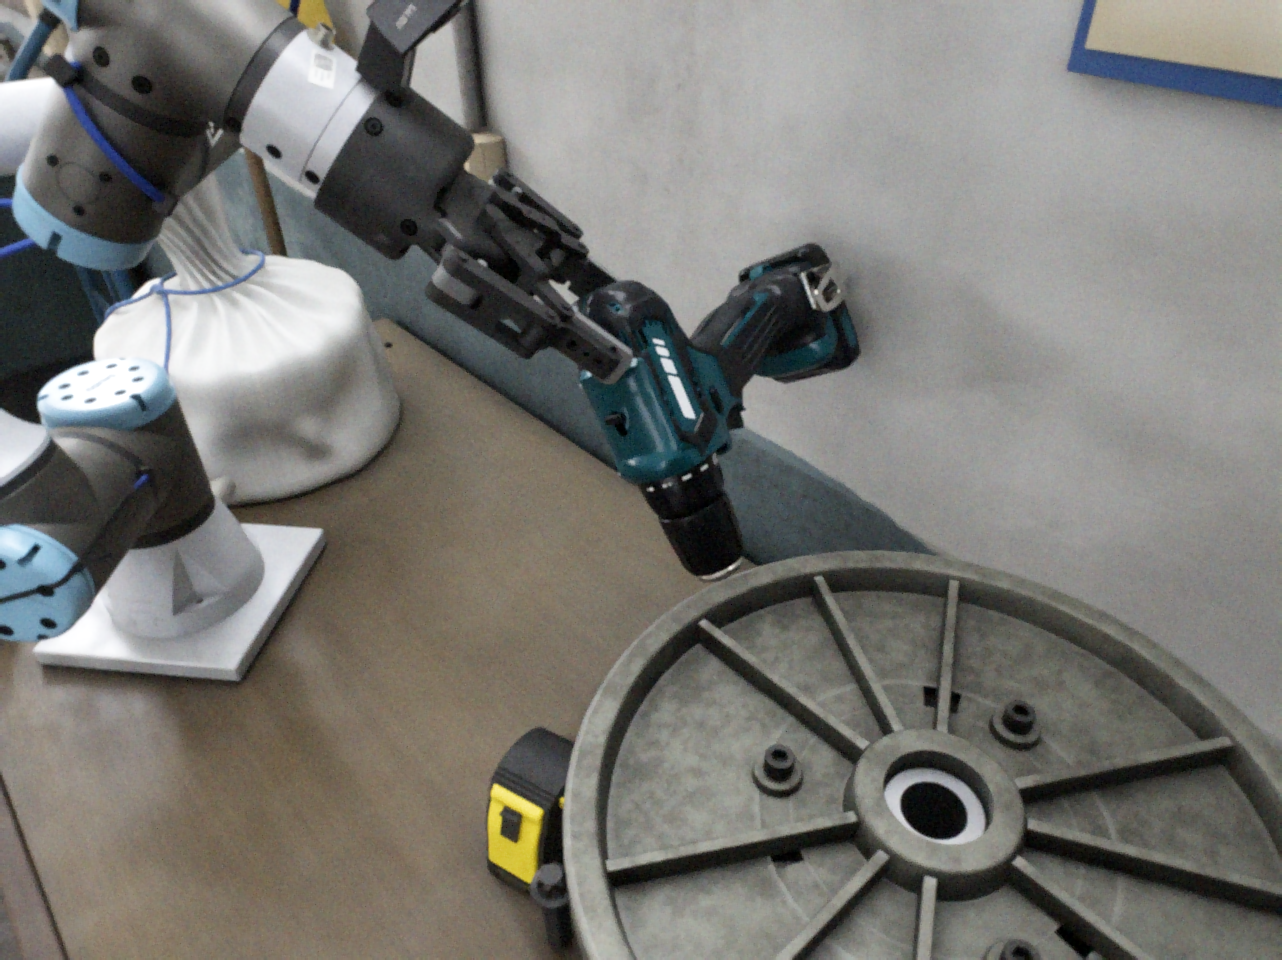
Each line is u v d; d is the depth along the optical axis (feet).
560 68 2.521
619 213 2.587
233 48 1.271
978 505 2.044
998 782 1.186
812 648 1.446
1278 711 1.707
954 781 1.227
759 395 2.453
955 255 1.828
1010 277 1.757
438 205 1.394
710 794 1.232
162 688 2.362
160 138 1.363
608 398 1.580
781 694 1.340
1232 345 1.506
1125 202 1.541
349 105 1.329
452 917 1.862
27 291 7.164
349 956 1.800
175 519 2.323
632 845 1.172
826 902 1.108
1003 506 1.993
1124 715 1.332
